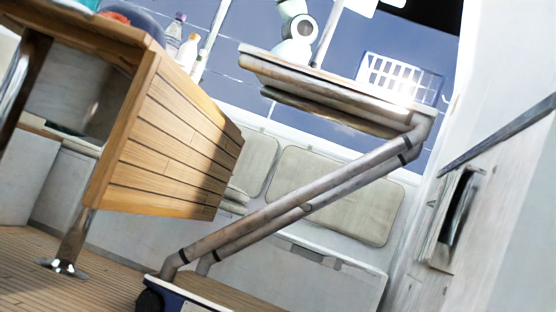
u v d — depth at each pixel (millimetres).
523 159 1407
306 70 2086
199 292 2082
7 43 2610
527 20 2958
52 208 2945
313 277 2782
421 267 2339
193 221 2870
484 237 1497
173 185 1824
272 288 2793
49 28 1441
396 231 3322
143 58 1342
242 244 2451
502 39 2957
